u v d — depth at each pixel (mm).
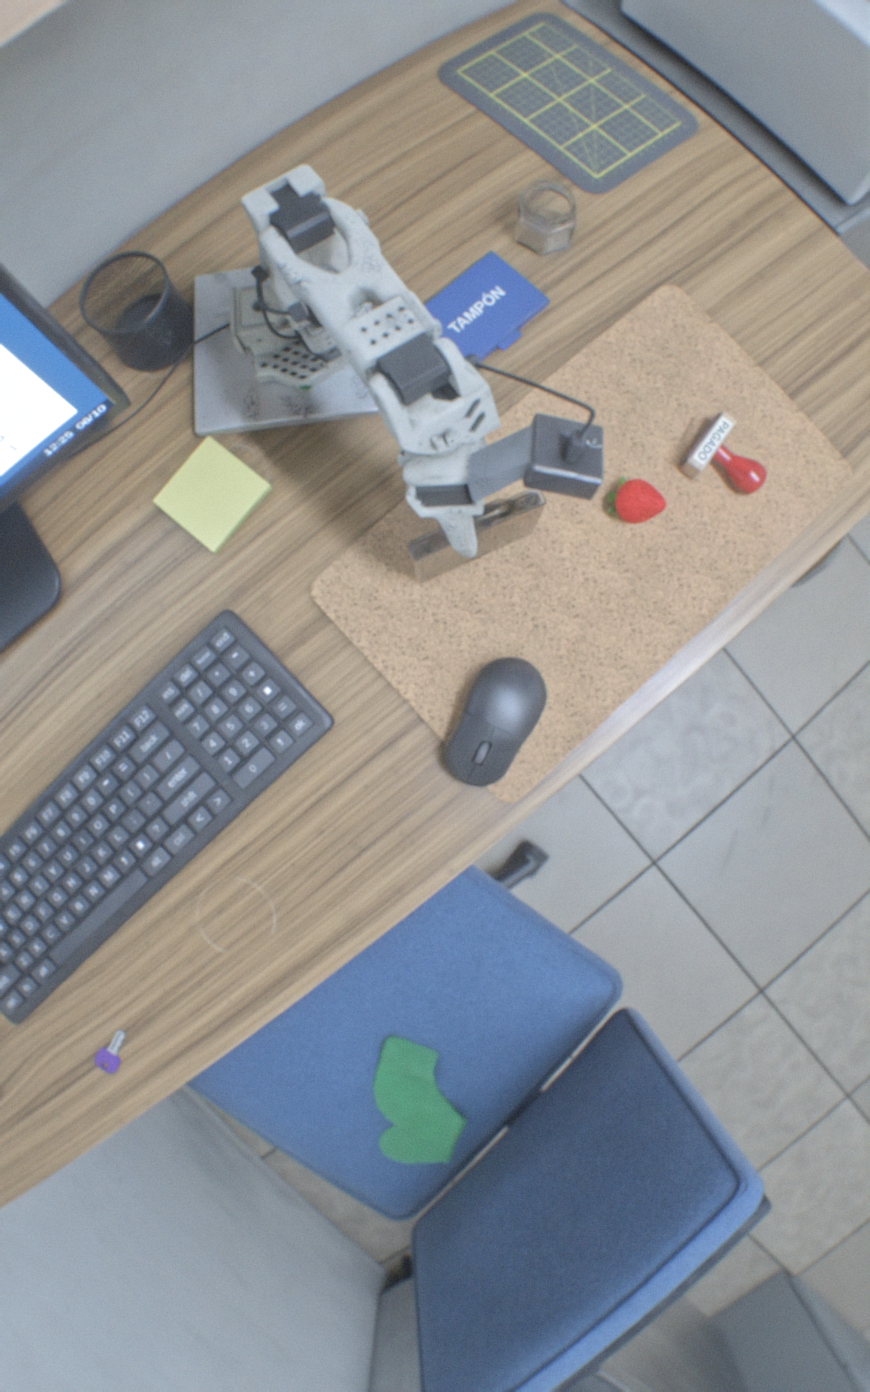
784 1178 1439
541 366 748
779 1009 1453
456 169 756
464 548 594
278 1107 993
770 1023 1452
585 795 1470
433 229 753
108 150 629
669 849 1466
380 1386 1044
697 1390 966
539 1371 568
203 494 736
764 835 1465
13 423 558
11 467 602
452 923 1007
